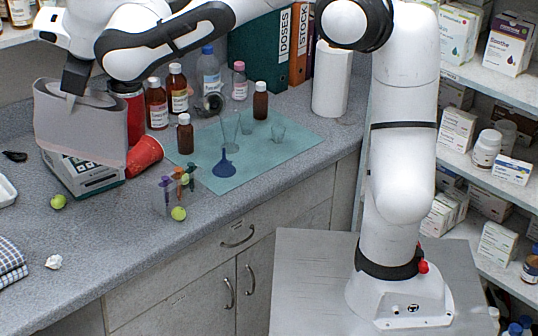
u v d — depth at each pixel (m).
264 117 2.004
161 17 1.169
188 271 1.677
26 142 1.849
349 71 1.964
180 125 1.953
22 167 1.757
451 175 2.015
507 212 1.939
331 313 1.368
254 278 1.855
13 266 1.400
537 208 1.591
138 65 1.110
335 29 0.981
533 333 1.924
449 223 1.887
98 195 1.674
